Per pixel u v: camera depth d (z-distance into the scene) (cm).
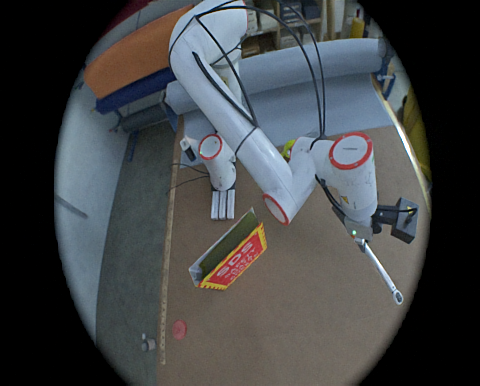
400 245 66.8
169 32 136.3
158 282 175.2
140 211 213.4
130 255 193.4
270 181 35.7
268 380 60.2
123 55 143.3
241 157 37.5
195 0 153.6
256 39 169.4
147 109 206.3
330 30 161.0
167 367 67.8
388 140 85.8
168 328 74.1
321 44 87.0
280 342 64.5
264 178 36.1
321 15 139.3
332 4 139.1
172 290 80.3
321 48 86.4
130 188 231.5
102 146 219.3
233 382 62.0
